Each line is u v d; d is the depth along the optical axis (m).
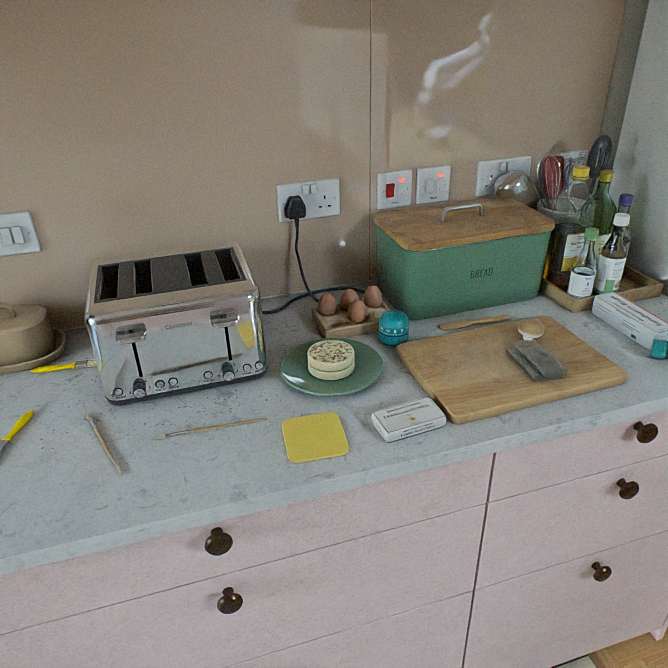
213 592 0.955
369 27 1.185
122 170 1.178
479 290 1.299
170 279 1.059
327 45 1.178
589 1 1.293
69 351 1.224
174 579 0.914
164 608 0.939
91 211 1.199
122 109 1.125
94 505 0.847
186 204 1.249
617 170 1.462
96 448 0.955
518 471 1.037
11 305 1.243
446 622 1.210
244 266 1.103
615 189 1.480
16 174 1.126
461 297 1.294
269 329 1.278
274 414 1.018
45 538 0.798
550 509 1.123
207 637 1.006
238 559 0.935
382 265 1.363
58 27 1.033
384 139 1.308
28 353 1.162
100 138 1.138
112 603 0.900
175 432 0.976
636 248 1.447
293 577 0.996
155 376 1.030
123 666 0.979
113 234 1.234
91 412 1.039
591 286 1.296
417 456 0.915
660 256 1.380
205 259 1.135
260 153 1.242
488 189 1.438
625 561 1.306
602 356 1.108
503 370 1.078
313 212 1.333
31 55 1.041
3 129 1.083
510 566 1.178
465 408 0.984
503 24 1.261
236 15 1.105
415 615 1.163
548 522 1.142
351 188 1.341
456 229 1.253
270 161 1.257
